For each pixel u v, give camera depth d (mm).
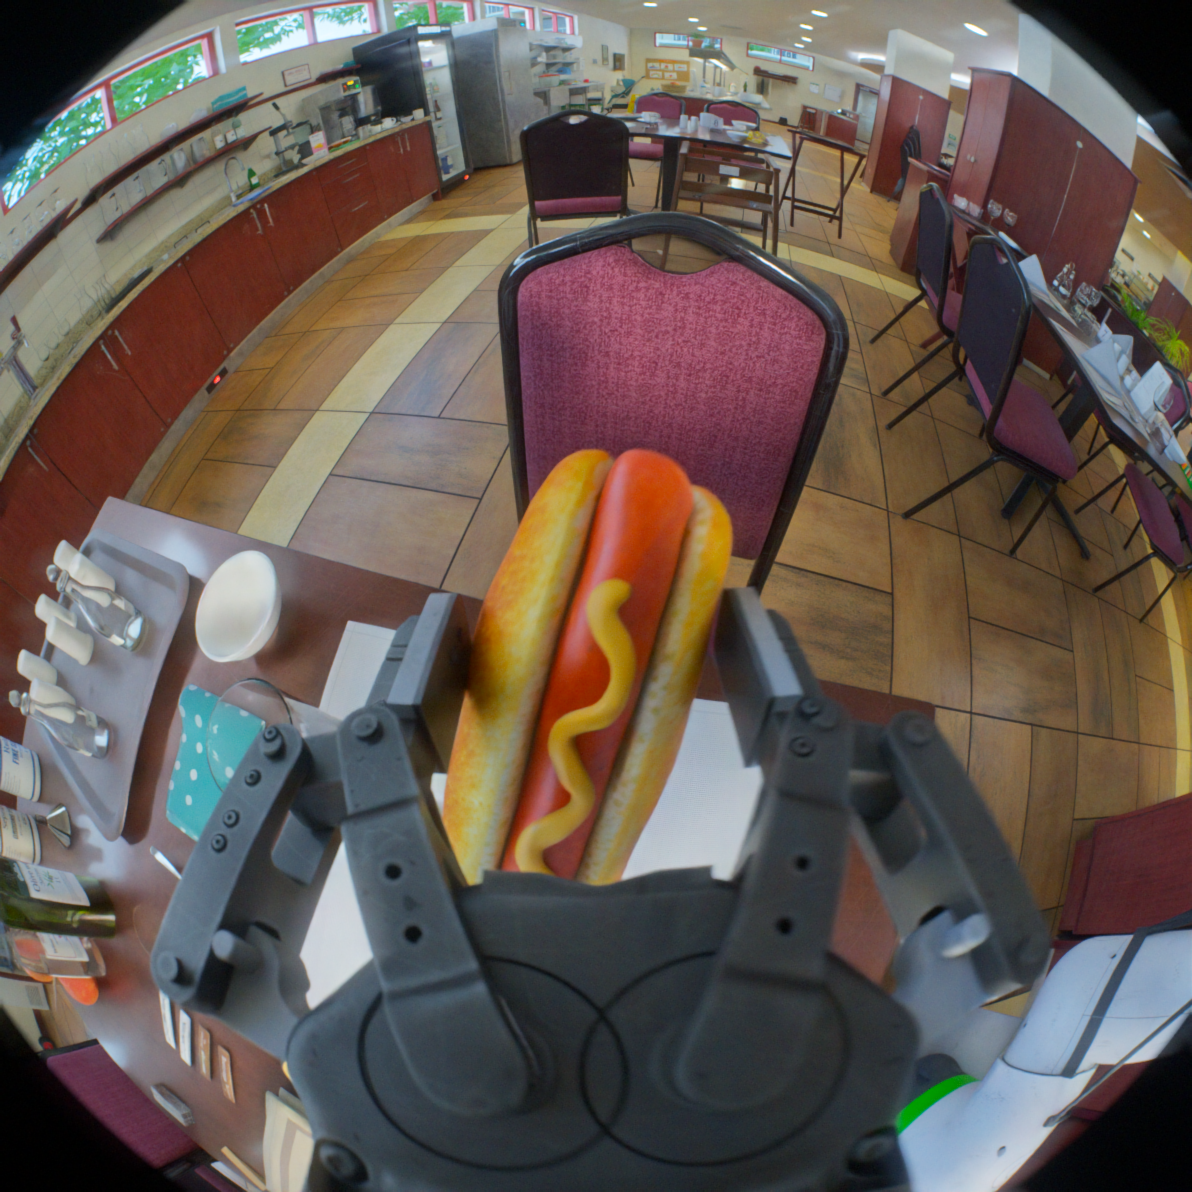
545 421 572
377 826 54
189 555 432
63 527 1018
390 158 2091
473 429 1507
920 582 1217
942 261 998
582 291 430
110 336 958
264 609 379
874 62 2793
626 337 461
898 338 1803
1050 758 934
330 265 2253
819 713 74
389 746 71
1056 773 908
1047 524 1313
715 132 1534
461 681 109
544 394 542
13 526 702
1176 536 743
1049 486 1329
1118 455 1575
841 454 1431
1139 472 875
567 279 423
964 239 1479
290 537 1353
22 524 757
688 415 517
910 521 1312
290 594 400
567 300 441
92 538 446
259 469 1510
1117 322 1089
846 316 1854
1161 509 795
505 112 2733
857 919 264
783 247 2224
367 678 362
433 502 1379
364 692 357
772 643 93
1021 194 940
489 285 1981
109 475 1242
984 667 1089
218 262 1379
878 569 1240
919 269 1286
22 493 724
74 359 787
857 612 1184
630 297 425
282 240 1713
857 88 4871
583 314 450
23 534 772
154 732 336
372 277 2192
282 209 1571
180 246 1121
